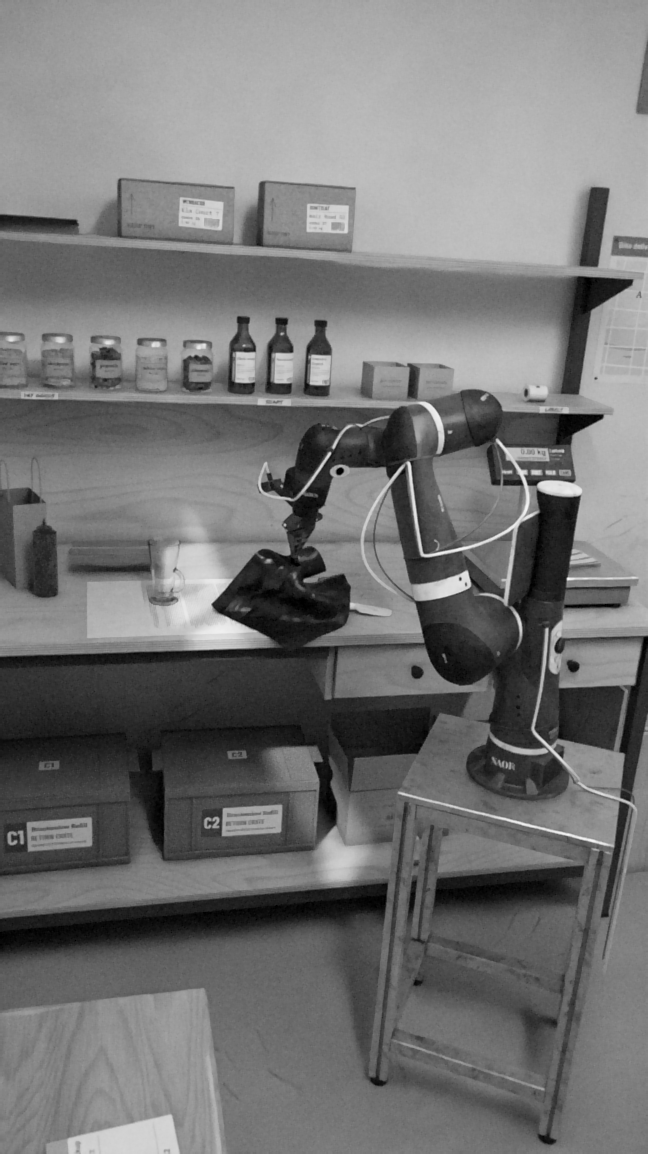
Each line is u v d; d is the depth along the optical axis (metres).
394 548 2.817
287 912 2.628
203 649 2.128
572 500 1.743
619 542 3.105
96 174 2.406
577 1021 1.888
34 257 2.439
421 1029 2.272
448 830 2.668
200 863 2.486
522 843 1.814
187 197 2.206
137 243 2.187
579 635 2.335
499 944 2.564
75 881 2.387
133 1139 1.136
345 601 2.276
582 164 2.665
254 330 2.622
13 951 2.422
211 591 2.392
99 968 2.387
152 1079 1.219
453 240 2.658
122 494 2.656
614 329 2.851
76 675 2.848
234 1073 2.120
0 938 2.462
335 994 2.358
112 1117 1.164
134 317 2.541
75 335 2.524
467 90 2.533
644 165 2.705
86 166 2.395
